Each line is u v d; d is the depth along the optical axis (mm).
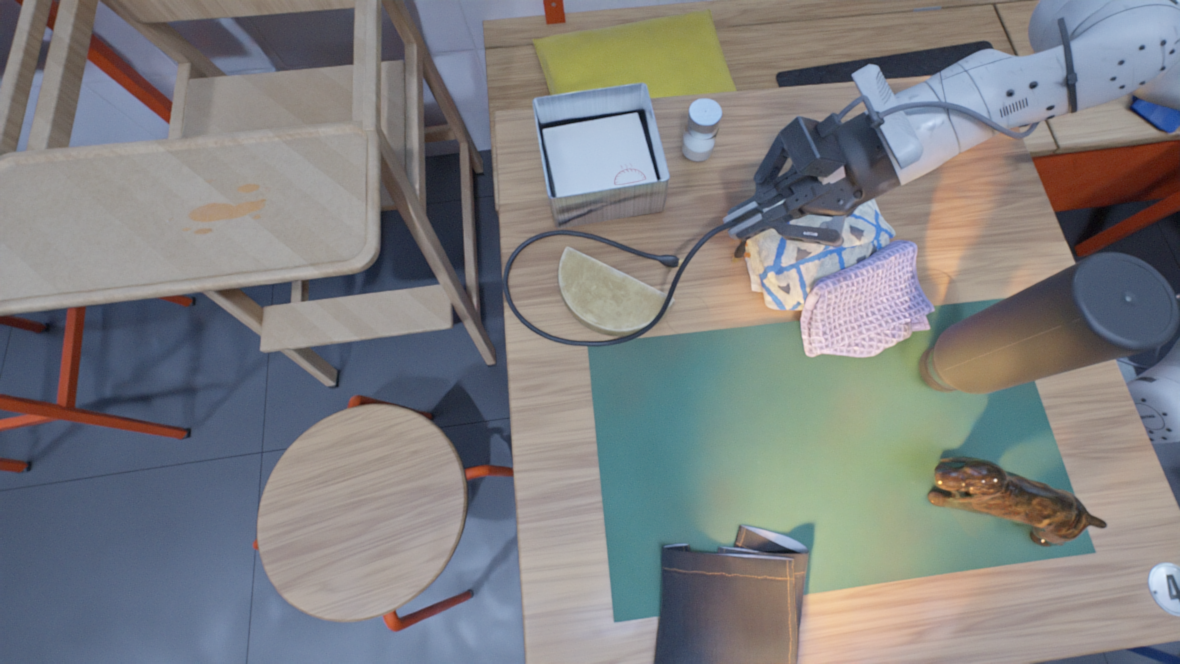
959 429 608
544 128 698
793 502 578
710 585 541
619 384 612
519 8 1131
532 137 714
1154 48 388
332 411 1313
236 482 1255
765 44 1145
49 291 601
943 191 709
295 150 668
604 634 535
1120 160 1228
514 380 612
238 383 1327
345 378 1340
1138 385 774
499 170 696
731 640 521
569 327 634
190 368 1334
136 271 612
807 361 627
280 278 610
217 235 629
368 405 883
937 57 1146
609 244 664
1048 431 611
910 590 557
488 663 1158
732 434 598
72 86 723
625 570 552
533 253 662
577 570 553
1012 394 623
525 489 576
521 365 618
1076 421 618
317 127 670
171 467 1261
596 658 528
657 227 678
